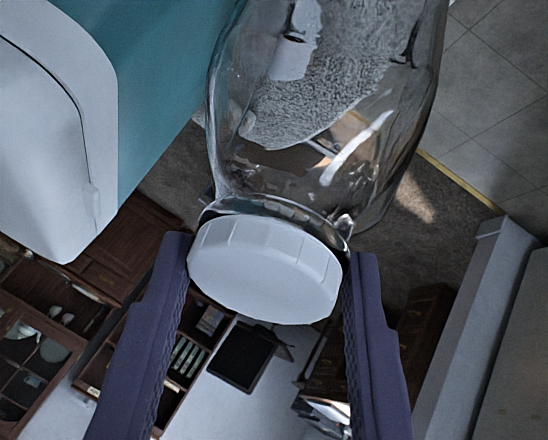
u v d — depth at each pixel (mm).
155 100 436
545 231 1905
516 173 1738
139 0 318
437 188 2020
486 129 1646
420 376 2416
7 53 271
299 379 3841
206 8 411
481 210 1992
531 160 1659
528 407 1453
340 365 3062
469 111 1621
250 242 147
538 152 1619
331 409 2934
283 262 147
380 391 142
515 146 1644
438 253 2416
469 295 1812
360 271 176
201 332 4008
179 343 3852
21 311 3501
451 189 1983
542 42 1329
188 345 3868
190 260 163
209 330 3961
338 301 3668
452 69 1525
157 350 146
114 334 3959
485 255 1889
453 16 1389
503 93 1506
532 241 1948
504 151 1684
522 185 1770
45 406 3691
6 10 278
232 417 4113
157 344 147
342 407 2822
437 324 2532
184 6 359
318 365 3342
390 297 3130
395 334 158
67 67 285
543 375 1478
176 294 161
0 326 3427
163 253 173
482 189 1887
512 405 1504
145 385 138
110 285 3647
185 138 2811
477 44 1420
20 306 3526
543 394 1438
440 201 2079
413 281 2794
